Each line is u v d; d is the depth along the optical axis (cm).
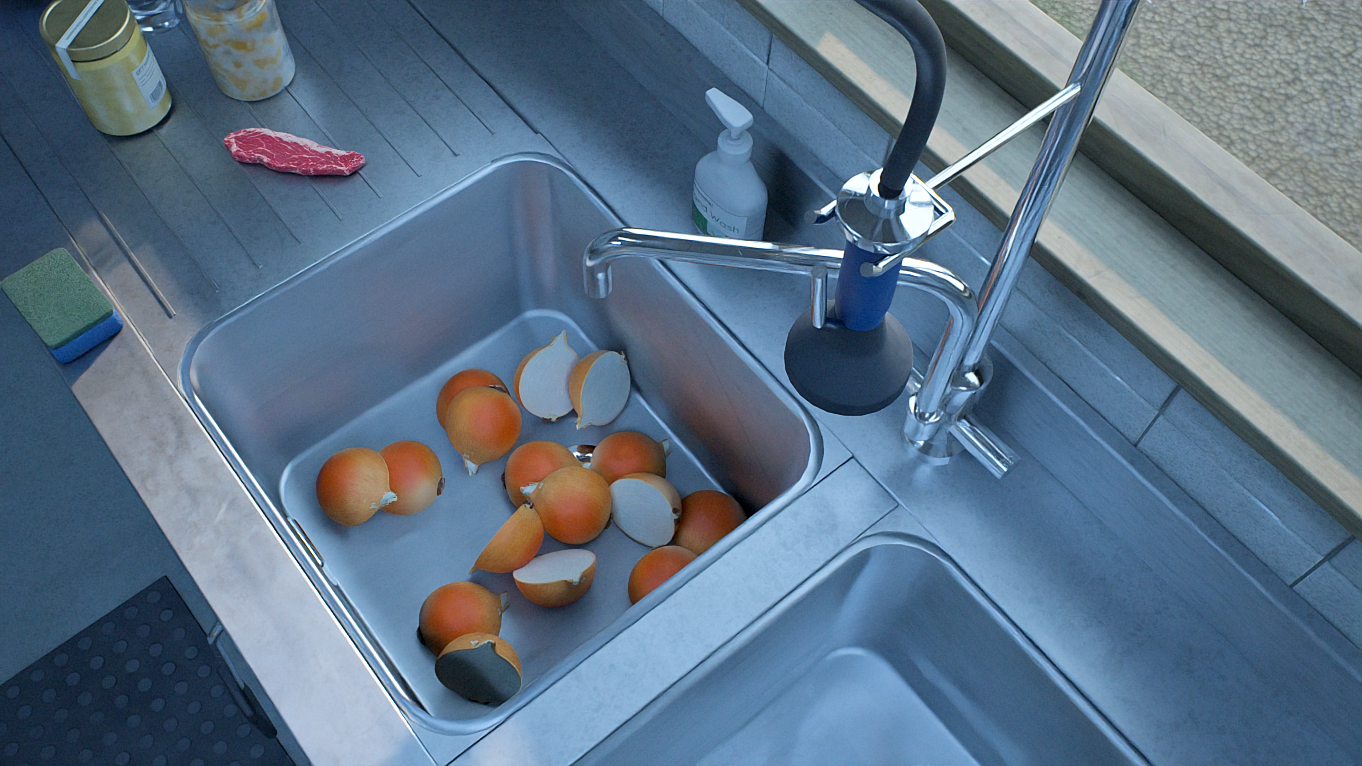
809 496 105.4
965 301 85.3
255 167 123.1
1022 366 101.9
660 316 122.6
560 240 133.1
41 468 201.8
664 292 118.6
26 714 181.1
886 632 118.6
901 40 99.8
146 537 196.1
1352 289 83.8
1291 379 84.2
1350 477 80.5
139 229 118.9
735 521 128.5
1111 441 98.5
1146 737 95.5
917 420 99.2
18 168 121.6
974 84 97.5
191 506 103.7
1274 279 86.0
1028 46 94.9
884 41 99.7
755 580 101.4
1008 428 108.4
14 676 183.9
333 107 127.3
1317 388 83.9
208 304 114.7
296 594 100.0
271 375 122.3
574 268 134.9
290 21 133.4
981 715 112.1
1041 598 101.1
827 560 102.6
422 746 94.1
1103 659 98.6
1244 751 95.2
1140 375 93.5
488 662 117.1
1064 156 74.9
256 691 184.0
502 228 130.6
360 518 128.5
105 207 120.2
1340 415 82.8
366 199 121.4
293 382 125.4
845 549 103.4
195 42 131.3
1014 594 101.3
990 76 97.9
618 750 95.1
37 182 121.5
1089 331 95.5
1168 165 89.1
